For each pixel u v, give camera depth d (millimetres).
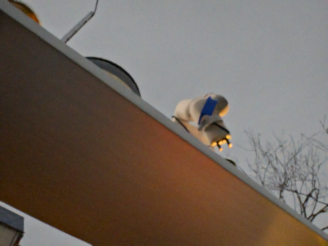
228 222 653
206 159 511
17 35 377
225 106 837
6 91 449
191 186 569
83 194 632
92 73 414
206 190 574
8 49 394
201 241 731
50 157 554
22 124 499
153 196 606
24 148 545
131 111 453
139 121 465
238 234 689
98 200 642
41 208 704
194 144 498
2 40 384
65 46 406
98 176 579
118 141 502
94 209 672
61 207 686
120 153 523
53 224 759
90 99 444
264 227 657
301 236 676
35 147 539
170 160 522
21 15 376
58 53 393
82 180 595
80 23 1511
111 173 567
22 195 672
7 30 373
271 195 599
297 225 641
